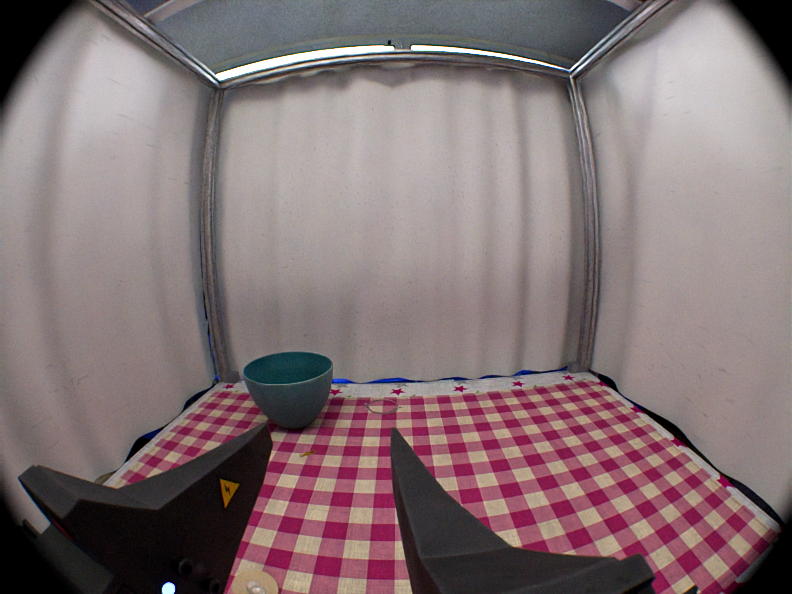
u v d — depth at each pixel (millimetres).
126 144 364
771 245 176
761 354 199
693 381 376
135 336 444
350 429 557
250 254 737
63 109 174
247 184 699
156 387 487
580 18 1091
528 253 745
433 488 61
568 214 708
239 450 74
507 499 350
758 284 212
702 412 327
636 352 544
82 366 286
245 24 1198
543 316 763
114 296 395
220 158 683
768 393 175
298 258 747
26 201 160
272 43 1511
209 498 57
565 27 1246
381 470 436
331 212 727
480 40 1619
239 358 764
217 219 711
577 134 652
